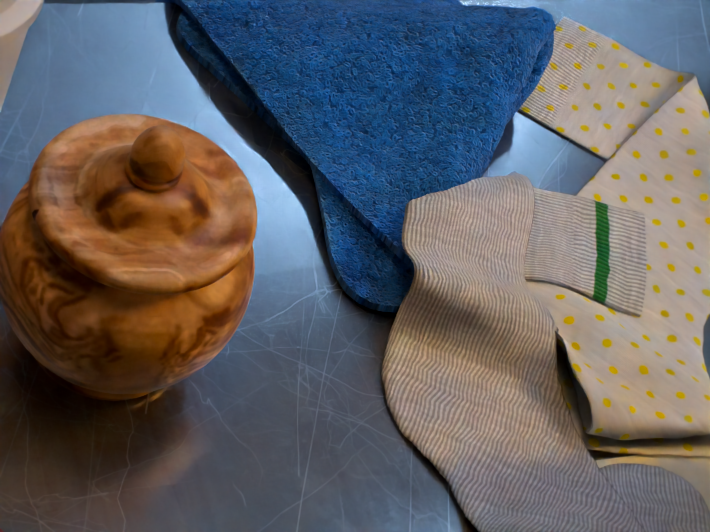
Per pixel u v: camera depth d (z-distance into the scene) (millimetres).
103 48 784
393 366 711
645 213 813
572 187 813
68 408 659
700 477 724
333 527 659
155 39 797
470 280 718
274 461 671
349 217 751
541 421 712
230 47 786
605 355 738
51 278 609
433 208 737
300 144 764
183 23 802
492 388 717
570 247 780
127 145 624
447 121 773
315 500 665
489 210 752
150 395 673
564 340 721
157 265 602
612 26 897
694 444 731
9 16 637
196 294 619
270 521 653
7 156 728
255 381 692
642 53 890
